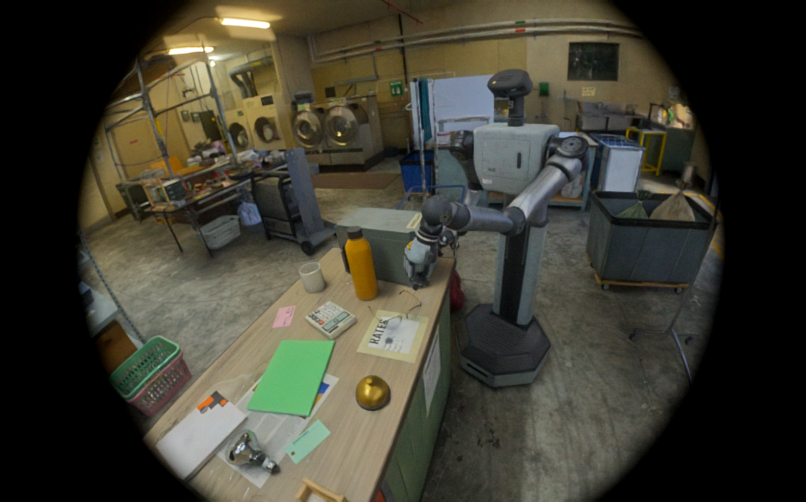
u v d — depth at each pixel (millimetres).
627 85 5137
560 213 3479
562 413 1387
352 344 817
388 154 7447
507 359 1474
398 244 951
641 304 1968
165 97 6495
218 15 3953
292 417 629
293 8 4543
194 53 3470
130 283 3076
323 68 7151
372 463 529
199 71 7266
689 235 1681
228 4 3608
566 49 5245
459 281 2093
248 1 3726
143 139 6147
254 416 635
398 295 991
